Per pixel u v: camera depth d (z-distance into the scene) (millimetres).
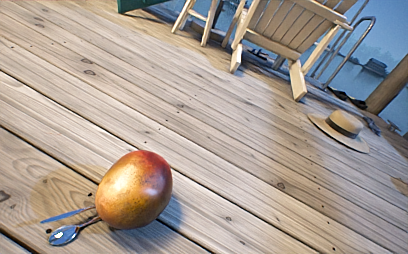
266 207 565
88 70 777
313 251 509
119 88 760
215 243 430
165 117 725
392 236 679
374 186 920
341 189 793
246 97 1207
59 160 450
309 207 635
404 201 916
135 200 330
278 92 1568
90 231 360
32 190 377
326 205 676
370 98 2411
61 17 1094
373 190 886
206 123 805
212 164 621
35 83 607
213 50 1861
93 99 651
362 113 2192
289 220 560
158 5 2740
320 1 1390
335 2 1376
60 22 1036
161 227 413
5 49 683
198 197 506
